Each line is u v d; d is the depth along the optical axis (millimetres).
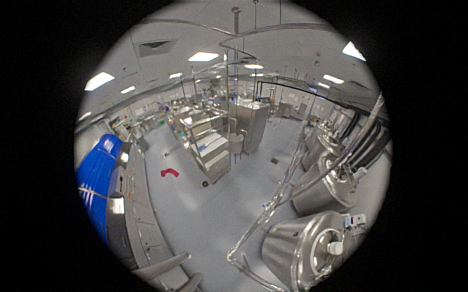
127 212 610
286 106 4939
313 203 984
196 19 259
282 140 3468
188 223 1350
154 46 442
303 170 2286
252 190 1971
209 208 1647
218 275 612
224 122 2762
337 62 431
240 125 2326
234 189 2004
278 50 913
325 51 386
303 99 4488
